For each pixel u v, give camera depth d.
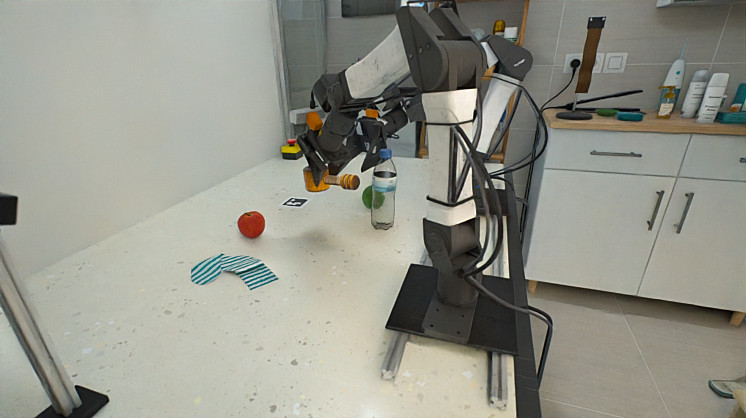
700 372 1.366
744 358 1.422
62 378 0.447
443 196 0.553
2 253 0.376
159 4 1.009
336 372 0.525
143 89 0.992
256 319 0.635
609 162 1.445
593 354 1.458
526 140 1.871
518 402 0.477
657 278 1.557
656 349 1.474
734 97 1.542
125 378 0.524
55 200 0.816
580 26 1.617
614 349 1.480
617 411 1.228
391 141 2.203
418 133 2.238
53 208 0.814
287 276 0.756
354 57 2.524
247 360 0.550
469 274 0.537
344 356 0.552
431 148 0.551
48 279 0.767
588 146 1.447
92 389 0.508
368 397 0.486
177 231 0.964
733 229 1.397
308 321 0.627
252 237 0.908
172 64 1.072
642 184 1.437
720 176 1.345
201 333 0.606
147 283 0.744
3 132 0.715
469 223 0.585
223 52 1.266
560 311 1.701
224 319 0.637
